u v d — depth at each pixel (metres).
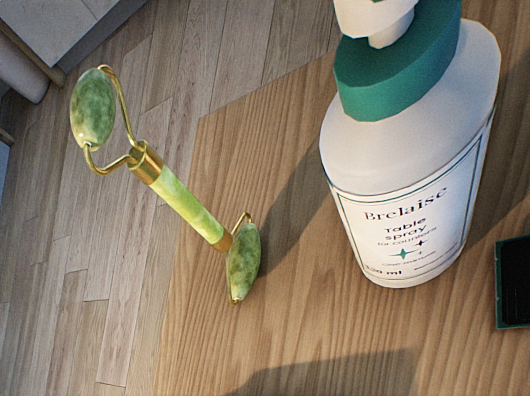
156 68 1.437
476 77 0.080
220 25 1.225
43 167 2.035
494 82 0.081
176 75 1.350
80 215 1.706
